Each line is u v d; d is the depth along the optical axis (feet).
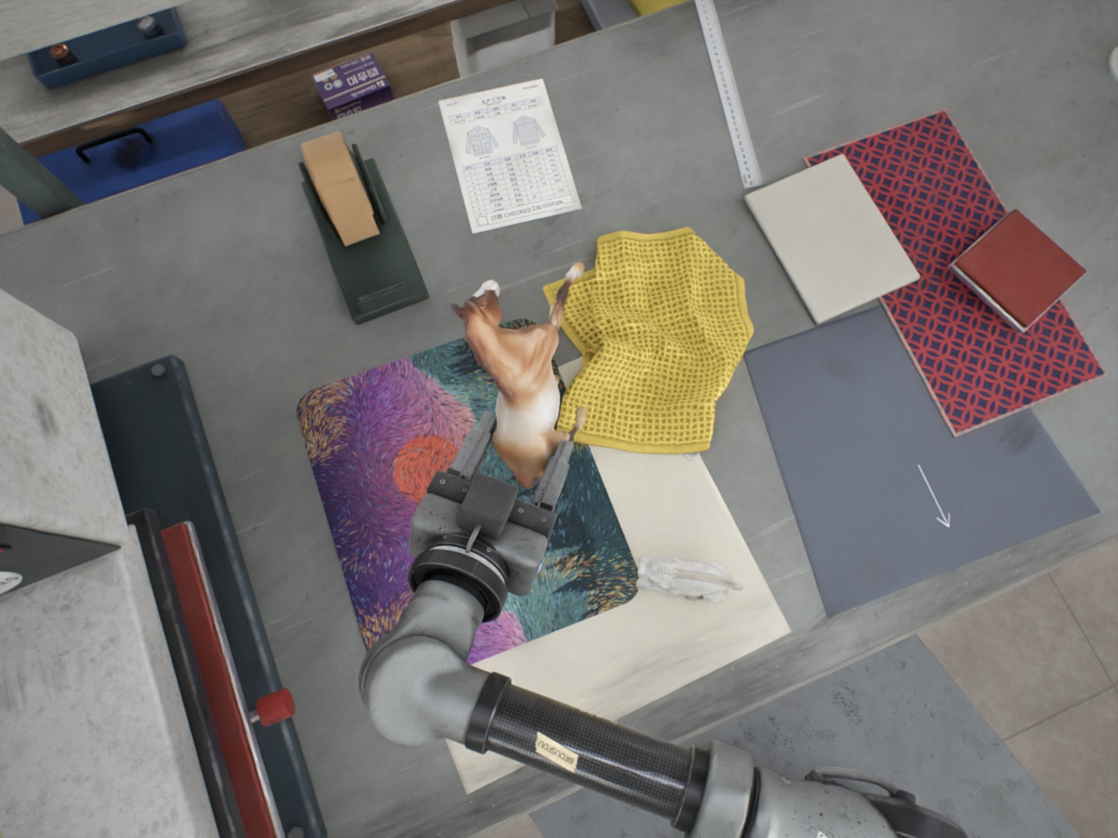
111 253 3.200
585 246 3.239
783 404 3.060
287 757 2.596
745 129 3.400
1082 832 4.893
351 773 2.675
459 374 3.071
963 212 3.293
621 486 2.962
